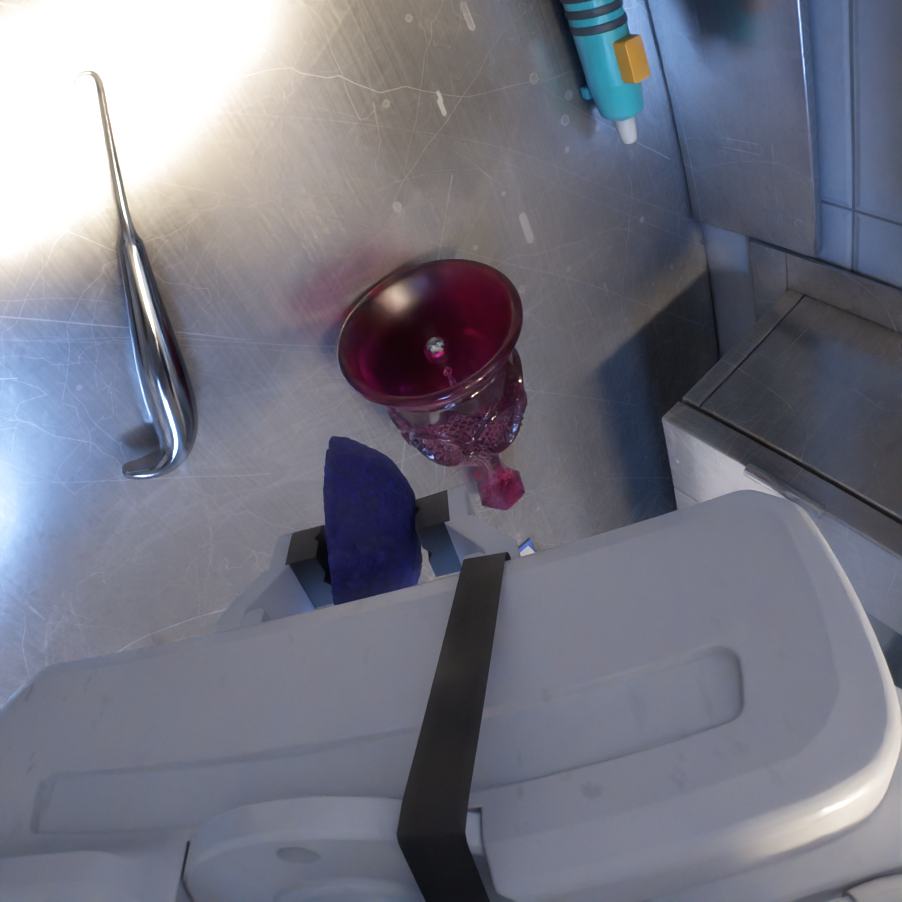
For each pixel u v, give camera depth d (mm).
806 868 75
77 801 111
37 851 91
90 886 80
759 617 102
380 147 284
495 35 287
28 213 211
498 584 127
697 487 397
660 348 475
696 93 348
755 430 346
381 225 303
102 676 140
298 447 333
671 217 418
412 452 379
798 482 315
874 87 265
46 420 250
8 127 193
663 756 87
